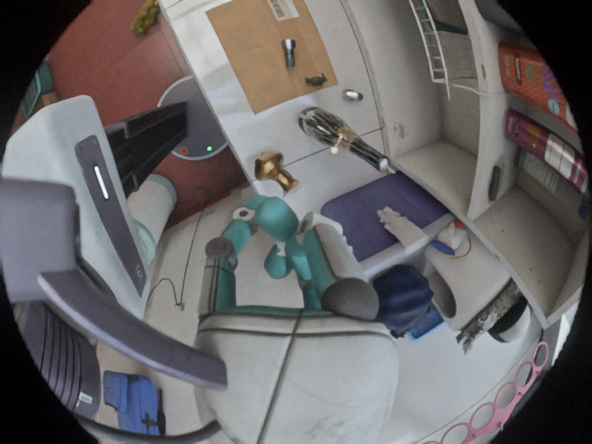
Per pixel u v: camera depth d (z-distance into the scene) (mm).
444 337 378
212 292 77
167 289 921
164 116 619
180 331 694
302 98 414
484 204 275
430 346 382
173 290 900
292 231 99
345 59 367
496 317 198
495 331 212
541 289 122
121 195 152
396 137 499
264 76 363
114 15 374
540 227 181
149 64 795
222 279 84
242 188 1423
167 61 834
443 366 320
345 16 292
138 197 1003
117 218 142
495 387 169
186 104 873
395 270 368
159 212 1094
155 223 1021
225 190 1502
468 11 67
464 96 338
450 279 306
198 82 337
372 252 401
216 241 101
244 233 112
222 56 315
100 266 117
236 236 107
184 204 1479
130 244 166
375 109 458
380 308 349
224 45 298
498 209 274
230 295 81
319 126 224
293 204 581
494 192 239
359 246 427
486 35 81
